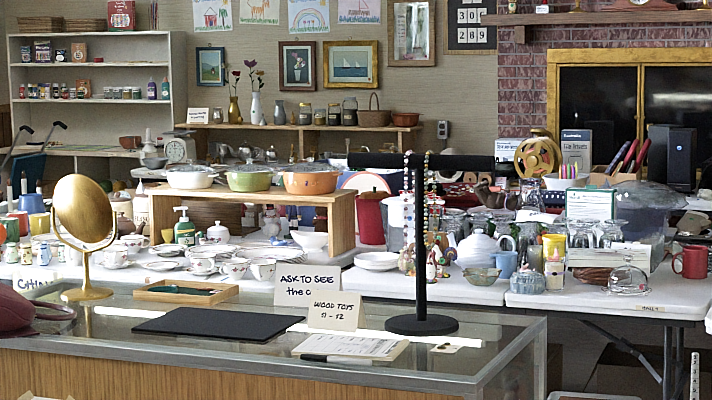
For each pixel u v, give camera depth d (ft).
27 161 25.137
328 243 14.377
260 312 8.907
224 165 23.802
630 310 11.871
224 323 8.087
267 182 14.912
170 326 8.032
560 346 16.316
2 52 27.401
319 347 7.415
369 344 7.464
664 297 12.017
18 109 27.100
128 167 26.691
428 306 12.859
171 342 15.104
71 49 26.834
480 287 12.623
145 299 8.880
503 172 21.036
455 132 23.672
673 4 20.447
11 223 15.679
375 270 13.499
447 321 7.929
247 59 25.208
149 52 26.070
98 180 26.503
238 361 7.352
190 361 7.486
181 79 25.595
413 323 7.871
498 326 8.284
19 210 16.591
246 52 25.194
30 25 27.003
